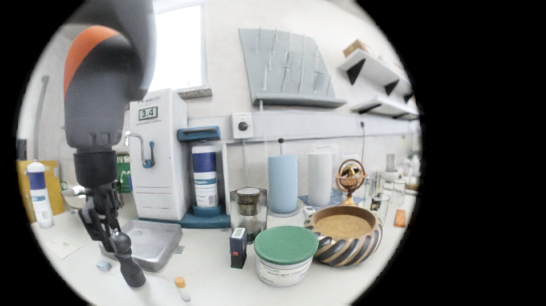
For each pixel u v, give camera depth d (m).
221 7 0.760
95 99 0.124
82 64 0.096
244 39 0.723
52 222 0.247
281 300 0.133
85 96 0.113
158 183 0.467
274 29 0.737
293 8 0.732
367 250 0.121
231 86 0.743
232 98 0.741
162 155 0.468
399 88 0.556
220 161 0.658
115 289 0.135
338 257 0.158
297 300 0.121
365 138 0.690
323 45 0.717
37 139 0.650
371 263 0.106
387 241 0.123
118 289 0.139
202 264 0.270
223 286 0.194
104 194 0.169
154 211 0.466
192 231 0.442
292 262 0.157
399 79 0.432
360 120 0.644
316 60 0.698
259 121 0.688
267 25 0.740
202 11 0.813
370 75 0.625
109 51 0.112
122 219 0.493
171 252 0.306
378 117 0.639
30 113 0.549
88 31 0.091
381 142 0.675
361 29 0.683
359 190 0.505
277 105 0.720
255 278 0.208
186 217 0.499
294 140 0.721
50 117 0.843
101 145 0.146
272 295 0.151
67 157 0.754
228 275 0.227
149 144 0.445
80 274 0.125
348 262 0.140
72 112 0.109
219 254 0.309
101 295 0.102
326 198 0.479
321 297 0.104
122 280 0.169
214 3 0.765
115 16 0.057
